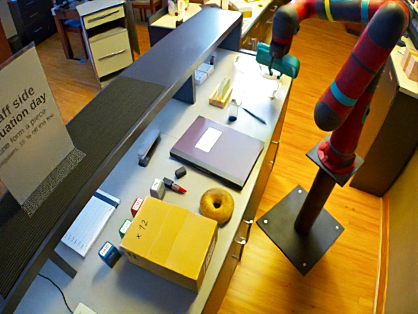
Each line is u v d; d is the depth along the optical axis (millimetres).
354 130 1017
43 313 575
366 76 688
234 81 1266
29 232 502
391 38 579
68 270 624
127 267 686
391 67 1405
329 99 825
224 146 950
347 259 1524
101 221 764
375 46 620
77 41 3709
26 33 3481
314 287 1424
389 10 552
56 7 2748
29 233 501
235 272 1510
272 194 1872
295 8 857
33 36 3624
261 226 1695
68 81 2918
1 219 515
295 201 1815
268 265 1533
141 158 896
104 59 2433
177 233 640
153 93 822
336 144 1095
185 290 649
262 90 1217
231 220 786
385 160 1594
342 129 1046
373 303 1314
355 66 694
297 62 989
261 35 2054
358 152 1872
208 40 1083
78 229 742
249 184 871
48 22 3811
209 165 893
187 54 1000
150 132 967
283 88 1233
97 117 750
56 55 3442
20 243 480
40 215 530
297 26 891
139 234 636
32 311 573
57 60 3326
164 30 1646
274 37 924
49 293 615
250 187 863
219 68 1346
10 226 505
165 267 583
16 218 521
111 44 2381
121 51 2466
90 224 756
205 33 1133
